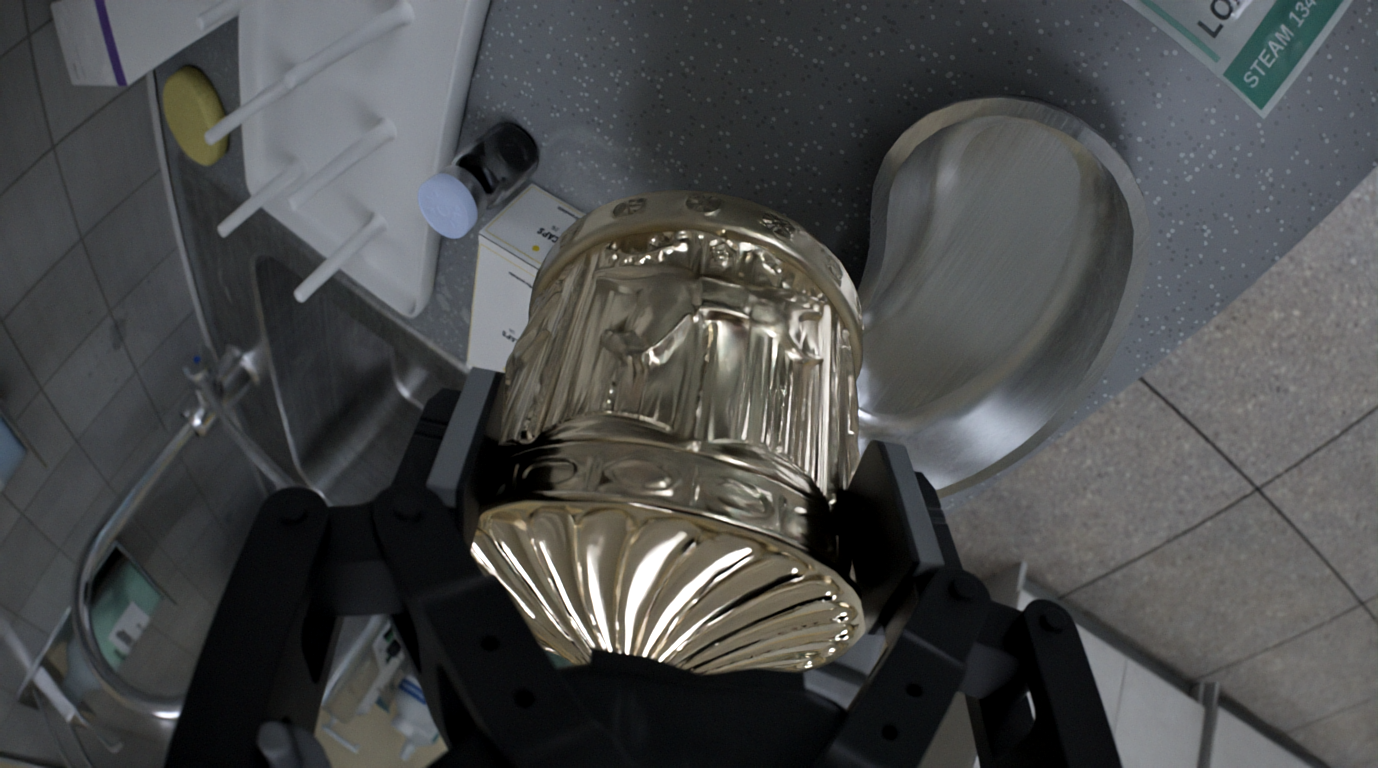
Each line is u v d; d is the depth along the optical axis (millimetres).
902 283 273
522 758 74
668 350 155
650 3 236
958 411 302
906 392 312
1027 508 1649
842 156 250
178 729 64
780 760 90
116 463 579
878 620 138
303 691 89
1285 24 144
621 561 136
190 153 404
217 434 781
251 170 386
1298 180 173
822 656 172
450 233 286
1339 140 156
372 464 875
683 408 146
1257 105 166
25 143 293
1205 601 1589
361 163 353
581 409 148
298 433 750
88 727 517
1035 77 199
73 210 377
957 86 214
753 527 130
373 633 869
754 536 131
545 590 147
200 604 923
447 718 101
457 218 278
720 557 136
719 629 146
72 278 410
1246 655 1655
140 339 544
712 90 252
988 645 120
